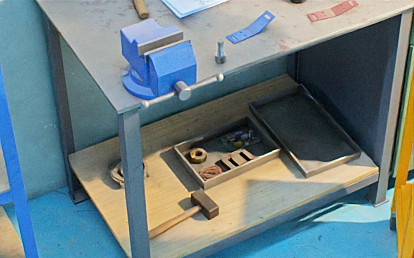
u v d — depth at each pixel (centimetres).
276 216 337.1
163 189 321.5
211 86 356.7
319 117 346.1
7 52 301.7
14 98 313.9
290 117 346.4
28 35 301.9
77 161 332.0
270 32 268.6
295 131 340.9
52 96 321.6
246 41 265.7
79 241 330.0
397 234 303.9
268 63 364.6
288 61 362.4
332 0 279.8
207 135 335.7
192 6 275.4
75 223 336.2
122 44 252.6
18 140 325.4
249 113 349.0
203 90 355.8
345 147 334.3
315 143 336.1
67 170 336.7
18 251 308.4
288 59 361.8
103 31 270.4
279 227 333.3
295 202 316.0
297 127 342.4
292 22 272.0
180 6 275.7
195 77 241.6
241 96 356.1
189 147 334.3
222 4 279.1
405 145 304.7
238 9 277.1
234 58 260.2
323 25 270.8
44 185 344.0
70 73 319.6
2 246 310.1
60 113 316.9
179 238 305.3
